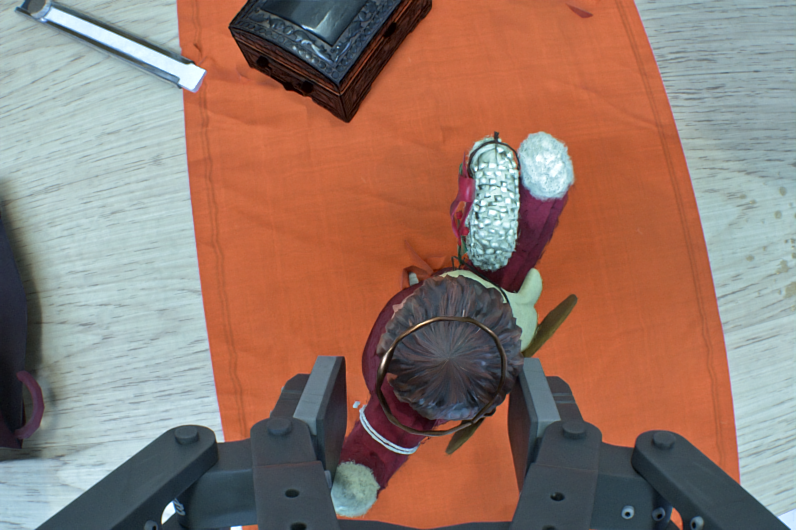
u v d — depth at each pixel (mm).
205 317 307
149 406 304
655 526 114
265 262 309
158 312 309
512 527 88
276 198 312
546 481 99
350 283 305
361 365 300
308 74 276
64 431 304
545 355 296
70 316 312
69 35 328
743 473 282
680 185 303
